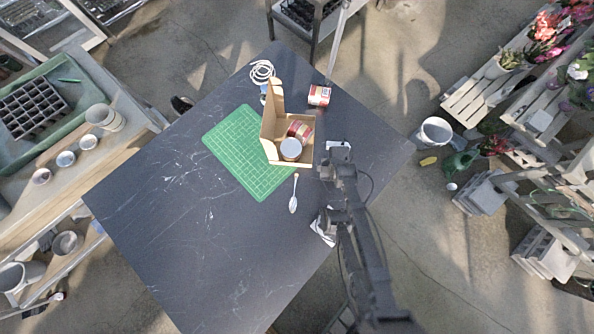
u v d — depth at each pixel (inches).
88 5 83.77
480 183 62.80
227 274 30.20
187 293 29.47
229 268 30.44
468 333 55.58
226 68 81.03
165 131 36.95
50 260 53.44
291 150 31.60
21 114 38.31
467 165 62.45
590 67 50.12
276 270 30.38
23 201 34.72
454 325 56.11
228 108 38.37
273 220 32.47
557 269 53.17
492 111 75.68
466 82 65.16
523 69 63.13
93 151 37.37
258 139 36.43
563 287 56.22
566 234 55.70
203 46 84.21
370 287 13.79
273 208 33.01
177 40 85.09
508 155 70.36
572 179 38.58
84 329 55.60
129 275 59.48
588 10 63.08
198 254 30.99
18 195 35.01
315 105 38.61
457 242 62.37
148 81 79.12
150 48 83.82
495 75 63.05
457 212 64.98
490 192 59.01
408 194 66.61
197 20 88.36
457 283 59.10
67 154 36.90
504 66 60.49
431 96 77.50
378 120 37.72
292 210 32.67
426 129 70.76
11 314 48.75
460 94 63.85
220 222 32.36
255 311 28.84
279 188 33.97
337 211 25.93
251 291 29.57
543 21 61.46
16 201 34.71
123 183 34.14
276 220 32.47
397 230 63.33
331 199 33.46
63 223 56.15
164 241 31.51
